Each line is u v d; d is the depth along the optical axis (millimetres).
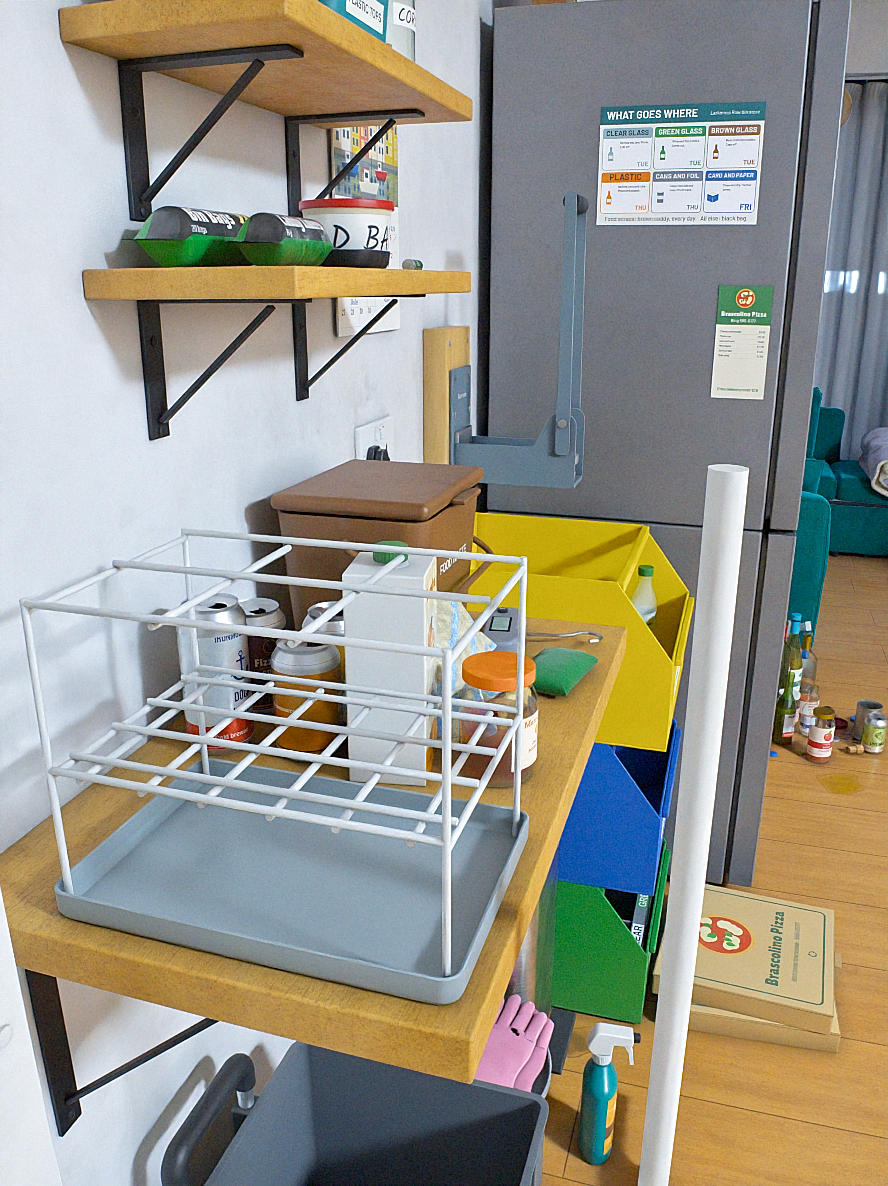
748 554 1902
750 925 1919
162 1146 1035
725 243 1740
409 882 713
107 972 648
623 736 1602
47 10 706
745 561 1908
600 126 1740
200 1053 1102
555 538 1945
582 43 1707
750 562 1905
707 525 524
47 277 742
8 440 720
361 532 1039
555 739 946
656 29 1664
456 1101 1150
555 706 1019
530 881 721
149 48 754
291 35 721
